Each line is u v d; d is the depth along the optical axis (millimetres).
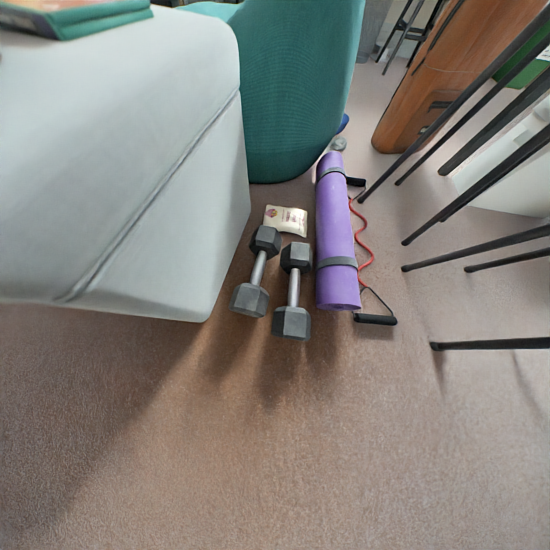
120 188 117
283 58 302
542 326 432
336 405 331
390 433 317
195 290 272
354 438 311
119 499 257
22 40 125
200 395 322
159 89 132
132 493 261
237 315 393
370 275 464
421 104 556
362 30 1192
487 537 266
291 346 372
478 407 345
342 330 395
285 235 504
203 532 249
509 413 344
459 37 431
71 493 256
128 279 142
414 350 386
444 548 258
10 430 281
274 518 260
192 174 194
